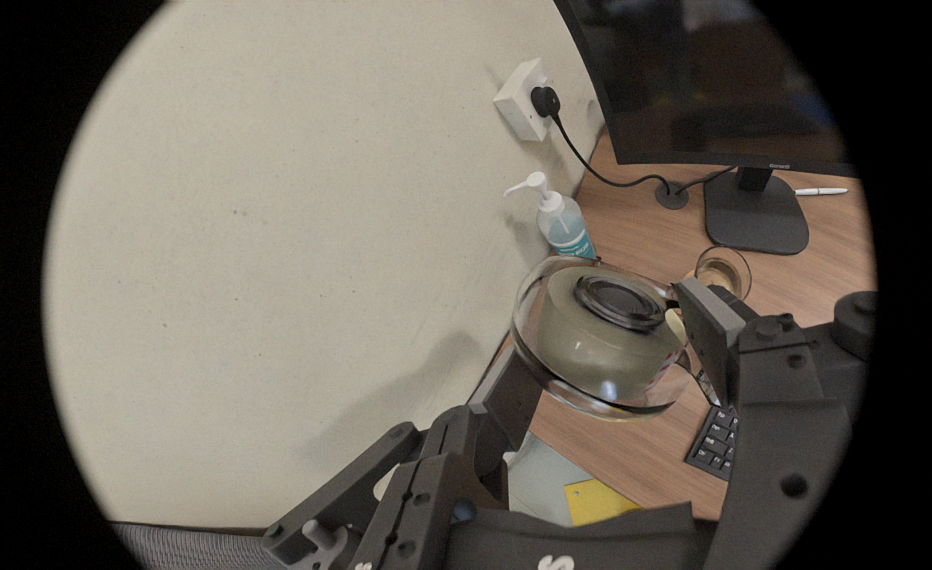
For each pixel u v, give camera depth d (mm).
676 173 322
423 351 356
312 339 240
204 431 166
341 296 247
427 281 315
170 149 87
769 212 186
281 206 175
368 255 251
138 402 105
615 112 215
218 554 136
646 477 236
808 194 132
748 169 185
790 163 106
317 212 200
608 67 165
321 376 260
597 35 135
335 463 318
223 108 104
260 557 175
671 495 200
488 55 229
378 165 219
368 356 297
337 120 174
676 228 312
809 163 85
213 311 158
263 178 155
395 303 296
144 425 109
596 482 771
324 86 150
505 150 314
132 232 84
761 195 196
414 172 247
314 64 133
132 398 99
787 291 163
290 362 229
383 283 276
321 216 204
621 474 261
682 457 214
